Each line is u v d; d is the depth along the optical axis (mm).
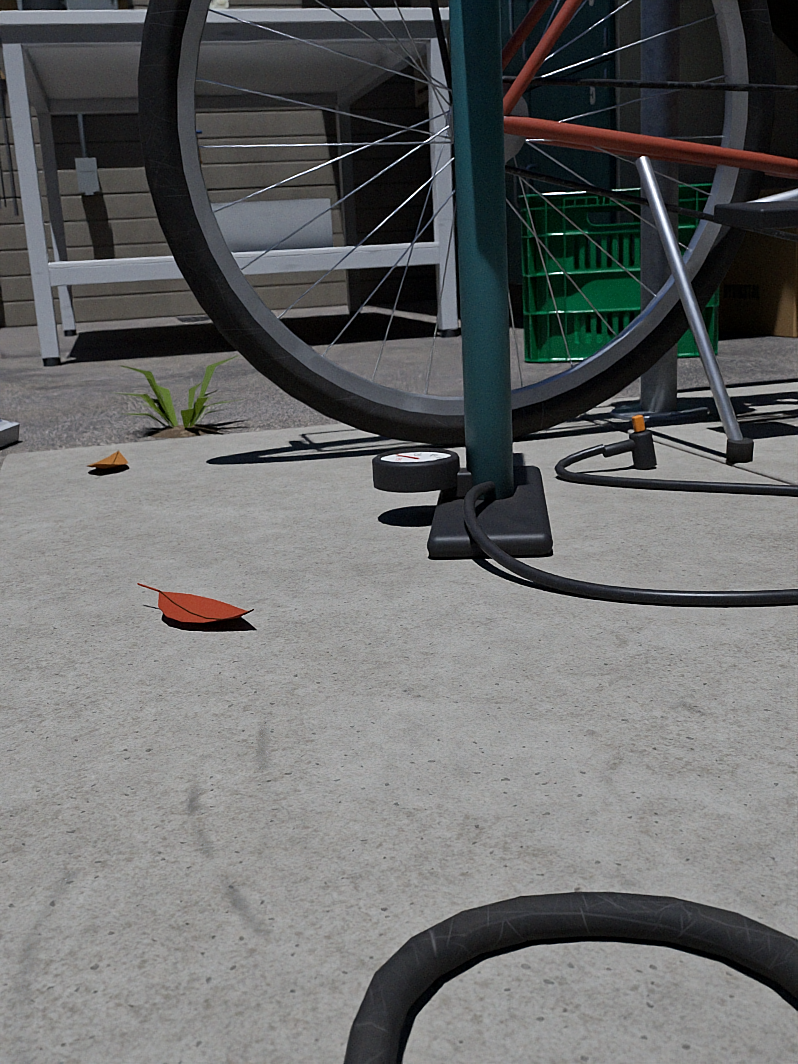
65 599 759
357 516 951
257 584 769
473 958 354
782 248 2317
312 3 4474
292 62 3087
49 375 2386
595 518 900
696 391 1617
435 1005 333
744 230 1254
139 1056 318
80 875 414
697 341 1112
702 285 1258
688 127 2676
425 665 604
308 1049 317
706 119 2683
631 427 1318
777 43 2686
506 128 1099
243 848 427
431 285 4847
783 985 326
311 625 679
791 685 551
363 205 4699
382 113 4636
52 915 390
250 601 732
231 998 341
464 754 496
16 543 921
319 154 4609
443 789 465
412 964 330
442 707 547
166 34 1040
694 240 1255
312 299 4731
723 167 1232
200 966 357
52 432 1559
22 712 569
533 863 406
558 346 2089
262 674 603
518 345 2489
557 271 2057
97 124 4372
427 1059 311
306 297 4723
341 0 4499
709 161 1184
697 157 1176
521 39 1184
